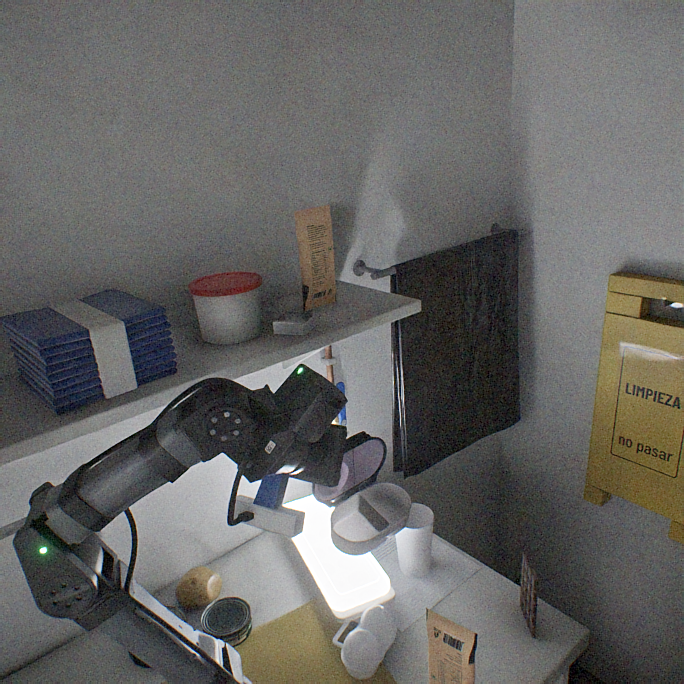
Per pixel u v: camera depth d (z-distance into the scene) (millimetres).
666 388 1309
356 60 1148
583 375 1542
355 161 1203
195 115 966
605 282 1426
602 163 1352
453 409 1462
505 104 1468
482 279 1421
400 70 1225
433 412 1414
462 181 1430
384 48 1185
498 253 1438
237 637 987
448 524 1735
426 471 1604
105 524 642
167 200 968
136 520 1066
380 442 896
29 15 789
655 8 1186
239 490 1202
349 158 1191
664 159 1250
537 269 1559
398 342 1305
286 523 663
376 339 1361
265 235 1105
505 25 1402
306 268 1013
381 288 1334
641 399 1358
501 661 932
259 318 944
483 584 1084
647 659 1635
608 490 1478
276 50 1033
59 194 862
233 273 979
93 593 643
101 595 663
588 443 1588
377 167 1245
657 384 1322
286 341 915
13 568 943
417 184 1333
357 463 875
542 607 1025
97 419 726
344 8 1104
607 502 1523
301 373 669
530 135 1469
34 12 792
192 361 865
